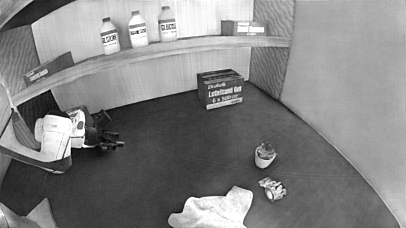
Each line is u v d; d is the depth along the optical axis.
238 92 0.894
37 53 0.488
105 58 0.461
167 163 0.583
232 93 0.882
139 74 0.889
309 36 0.589
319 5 0.460
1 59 0.188
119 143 0.518
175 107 0.916
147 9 0.683
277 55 0.828
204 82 0.799
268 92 1.012
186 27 0.827
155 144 0.669
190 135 0.716
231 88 0.859
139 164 0.574
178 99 0.993
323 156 0.559
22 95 0.331
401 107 0.241
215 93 0.840
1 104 0.092
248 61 1.123
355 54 0.396
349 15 0.349
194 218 0.386
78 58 0.663
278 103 0.926
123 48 0.743
